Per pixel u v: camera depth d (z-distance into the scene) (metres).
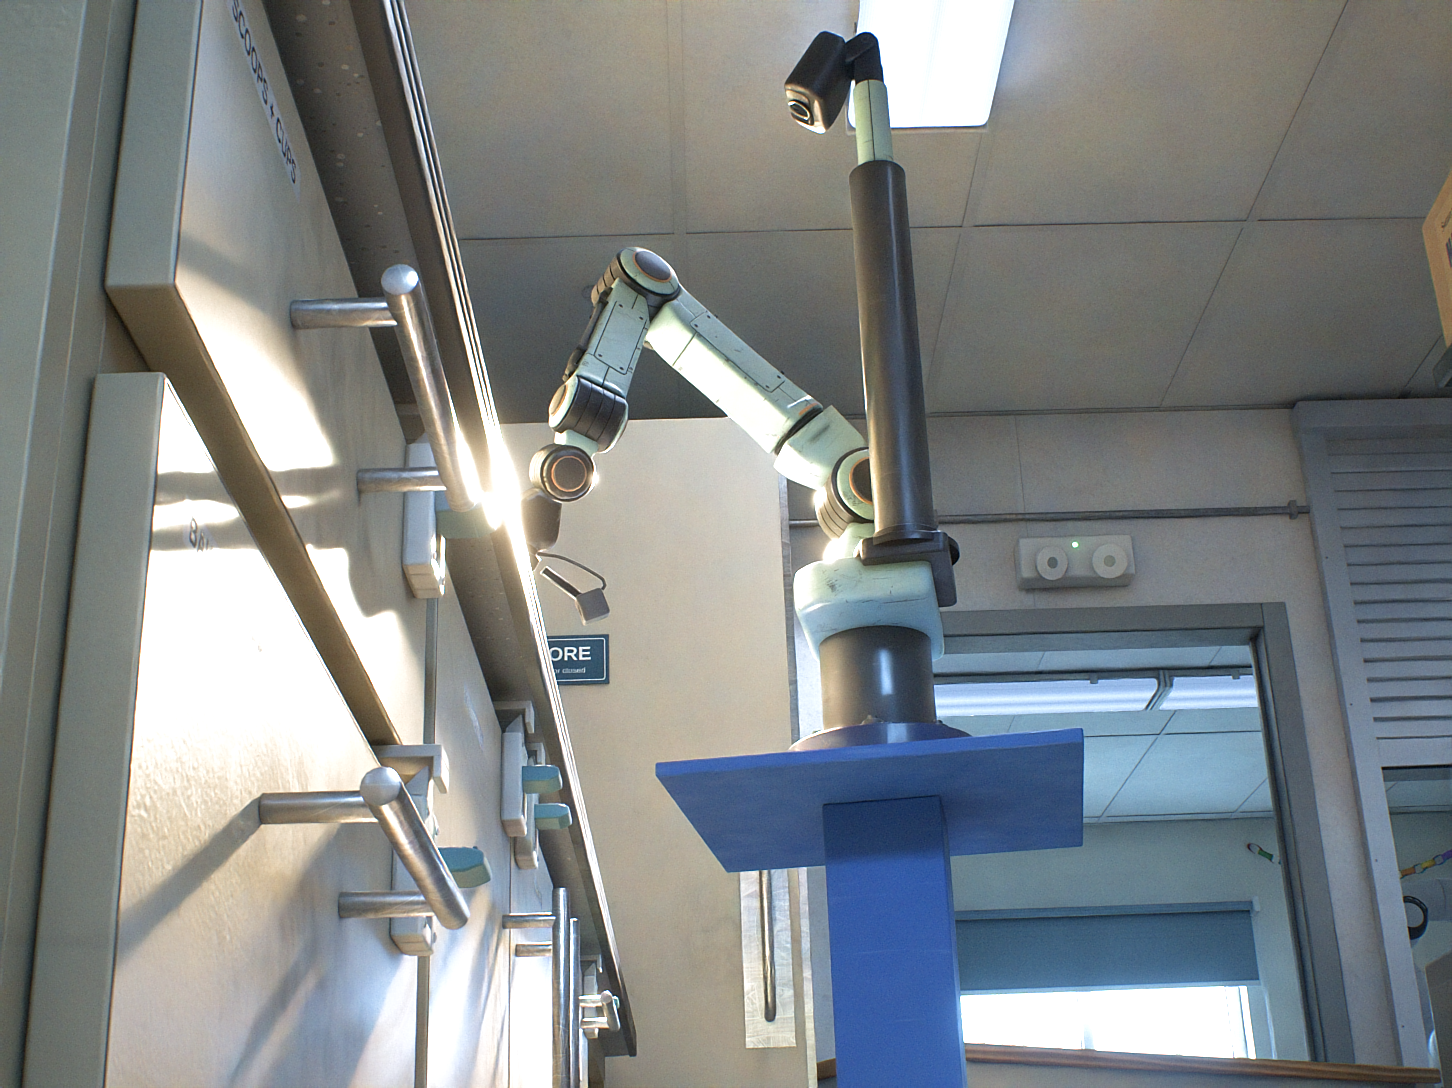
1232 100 3.648
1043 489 4.773
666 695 3.247
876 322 1.693
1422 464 4.765
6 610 0.407
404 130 0.709
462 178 3.818
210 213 0.515
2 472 0.420
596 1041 2.648
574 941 1.324
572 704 3.241
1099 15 3.403
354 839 0.710
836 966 1.561
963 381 4.686
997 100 3.624
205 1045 0.486
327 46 0.664
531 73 3.512
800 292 4.273
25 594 0.417
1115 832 8.657
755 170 3.825
